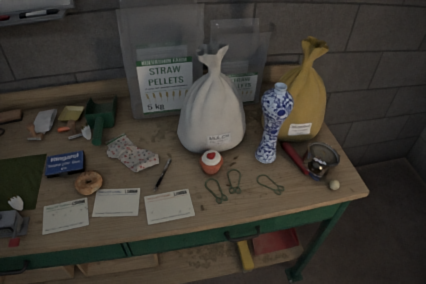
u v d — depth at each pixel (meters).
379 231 1.803
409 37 1.414
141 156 1.020
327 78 1.498
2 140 1.047
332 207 1.035
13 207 0.819
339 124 1.784
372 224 1.840
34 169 0.959
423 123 2.006
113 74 1.220
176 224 0.850
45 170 0.934
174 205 0.893
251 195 0.933
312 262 1.656
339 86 1.556
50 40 1.050
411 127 2.003
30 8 0.909
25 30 0.998
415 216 1.884
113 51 1.148
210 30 1.180
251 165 1.020
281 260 1.445
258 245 1.499
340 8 1.223
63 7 0.934
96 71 1.191
